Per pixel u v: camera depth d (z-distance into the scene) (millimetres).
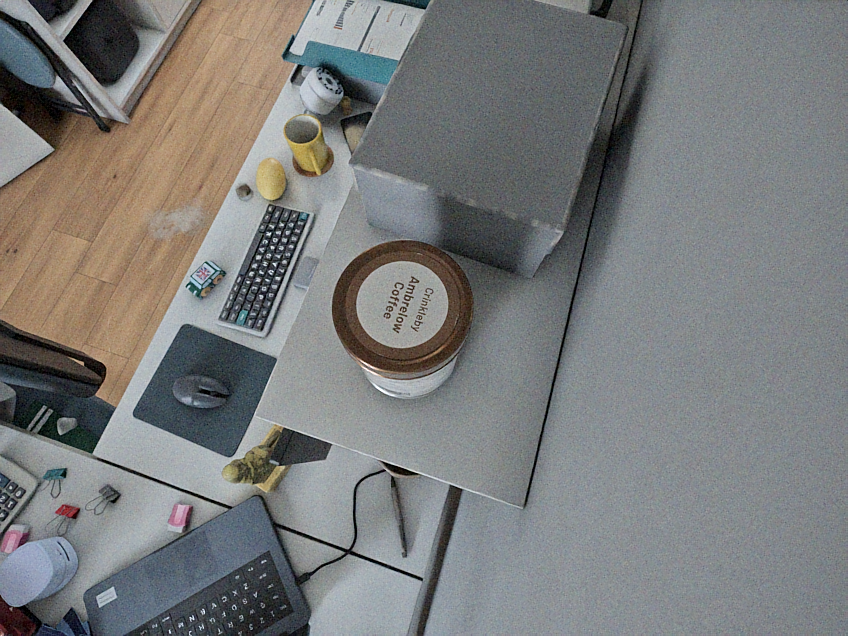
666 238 221
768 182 148
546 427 347
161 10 1983
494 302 386
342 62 1000
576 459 255
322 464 837
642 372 202
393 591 771
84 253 1800
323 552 791
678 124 254
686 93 256
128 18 2034
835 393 98
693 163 216
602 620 170
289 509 814
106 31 1828
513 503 336
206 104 2022
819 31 145
